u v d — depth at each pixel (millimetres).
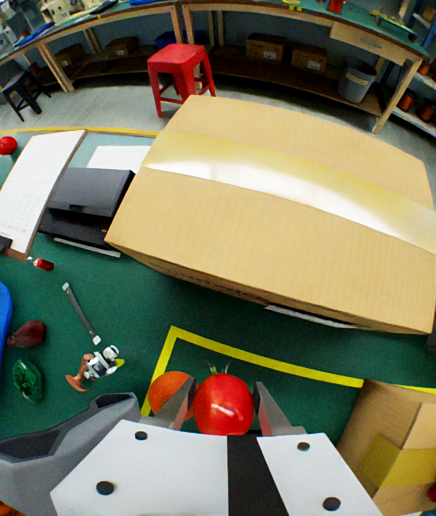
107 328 289
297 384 247
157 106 1318
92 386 265
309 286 149
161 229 171
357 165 176
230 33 1413
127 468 54
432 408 118
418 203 159
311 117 199
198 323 282
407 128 1263
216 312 285
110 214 295
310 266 153
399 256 147
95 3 975
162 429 86
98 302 301
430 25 446
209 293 293
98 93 1642
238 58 1427
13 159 433
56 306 304
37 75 1924
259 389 159
